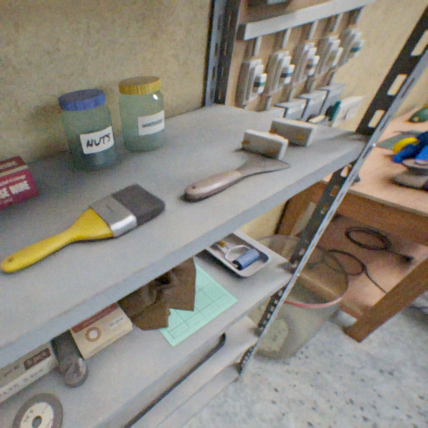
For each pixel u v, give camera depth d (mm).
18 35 426
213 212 345
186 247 309
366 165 1233
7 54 430
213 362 924
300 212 1360
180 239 311
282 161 423
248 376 1338
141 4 501
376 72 1164
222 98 695
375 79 1195
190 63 626
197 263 771
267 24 638
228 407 1245
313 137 488
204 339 593
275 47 726
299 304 999
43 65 465
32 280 284
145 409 810
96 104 409
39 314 250
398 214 1026
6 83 450
